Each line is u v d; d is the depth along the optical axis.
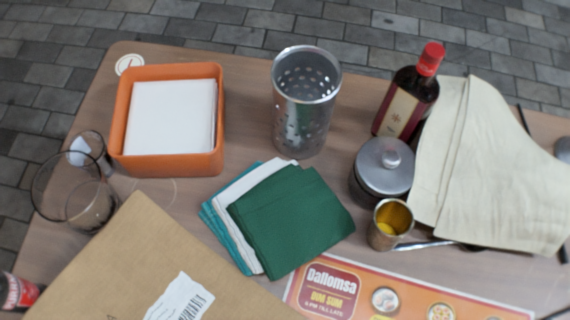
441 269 0.454
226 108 0.546
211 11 1.633
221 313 0.429
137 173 0.481
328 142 0.525
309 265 0.456
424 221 0.443
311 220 0.442
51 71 1.504
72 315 0.408
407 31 1.598
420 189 0.436
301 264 0.432
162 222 0.461
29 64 1.522
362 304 0.437
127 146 0.463
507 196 0.416
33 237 0.466
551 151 0.523
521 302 0.435
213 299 0.435
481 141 0.434
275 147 0.521
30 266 0.450
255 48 1.551
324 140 0.500
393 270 0.454
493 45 1.580
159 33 1.583
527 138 0.449
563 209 0.404
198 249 0.459
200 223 0.477
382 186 0.429
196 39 1.571
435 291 0.442
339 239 0.448
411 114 0.438
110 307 0.425
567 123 0.543
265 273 0.423
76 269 0.419
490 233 0.431
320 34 1.583
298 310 0.434
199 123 0.477
